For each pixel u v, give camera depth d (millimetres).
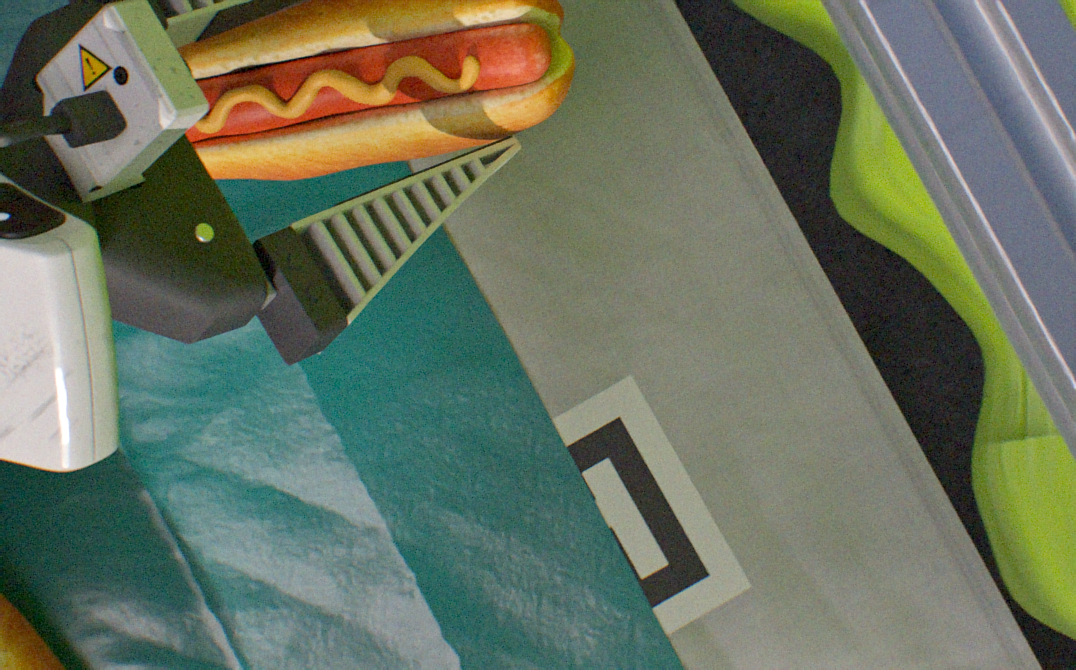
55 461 707
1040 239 430
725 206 990
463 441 979
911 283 1694
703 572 974
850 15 442
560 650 971
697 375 983
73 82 735
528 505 977
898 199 861
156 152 737
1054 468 802
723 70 1710
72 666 968
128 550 973
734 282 986
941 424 1684
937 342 1690
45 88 741
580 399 982
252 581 974
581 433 980
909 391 1687
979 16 441
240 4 850
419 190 852
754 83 1709
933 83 433
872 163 854
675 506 977
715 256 988
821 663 971
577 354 984
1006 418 905
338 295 825
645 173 991
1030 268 430
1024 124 439
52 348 693
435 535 975
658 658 970
